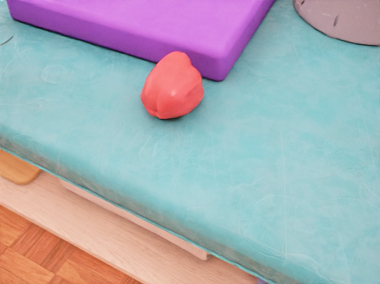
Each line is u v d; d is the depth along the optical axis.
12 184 1.129
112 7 0.760
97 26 0.752
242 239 0.553
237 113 0.681
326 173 0.608
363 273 0.518
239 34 0.720
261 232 0.553
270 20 0.834
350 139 0.646
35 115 0.685
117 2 0.769
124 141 0.649
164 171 0.613
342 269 0.521
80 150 0.640
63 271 1.196
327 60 0.759
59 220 1.061
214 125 0.666
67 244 1.247
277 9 0.856
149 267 0.983
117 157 0.630
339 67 0.747
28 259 1.219
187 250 0.973
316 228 0.555
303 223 0.560
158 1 0.770
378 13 0.754
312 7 0.809
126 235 1.033
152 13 0.747
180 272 0.975
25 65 0.759
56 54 0.777
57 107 0.695
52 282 1.177
